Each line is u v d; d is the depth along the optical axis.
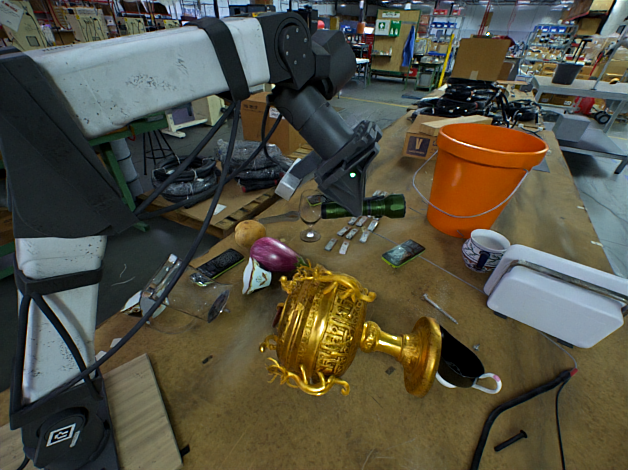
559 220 0.933
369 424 0.426
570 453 0.406
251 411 0.435
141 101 0.230
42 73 0.179
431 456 0.397
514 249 0.544
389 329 0.565
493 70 2.067
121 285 1.780
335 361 0.361
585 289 0.506
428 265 0.726
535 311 0.545
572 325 0.518
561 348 0.542
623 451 0.411
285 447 0.399
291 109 0.353
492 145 0.839
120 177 2.023
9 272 1.641
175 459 0.371
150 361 0.493
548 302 0.518
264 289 0.638
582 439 0.421
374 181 1.124
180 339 0.529
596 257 0.780
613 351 0.543
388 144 1.505
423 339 0.401
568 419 0.443
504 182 0.687
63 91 0.190
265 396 0.453
